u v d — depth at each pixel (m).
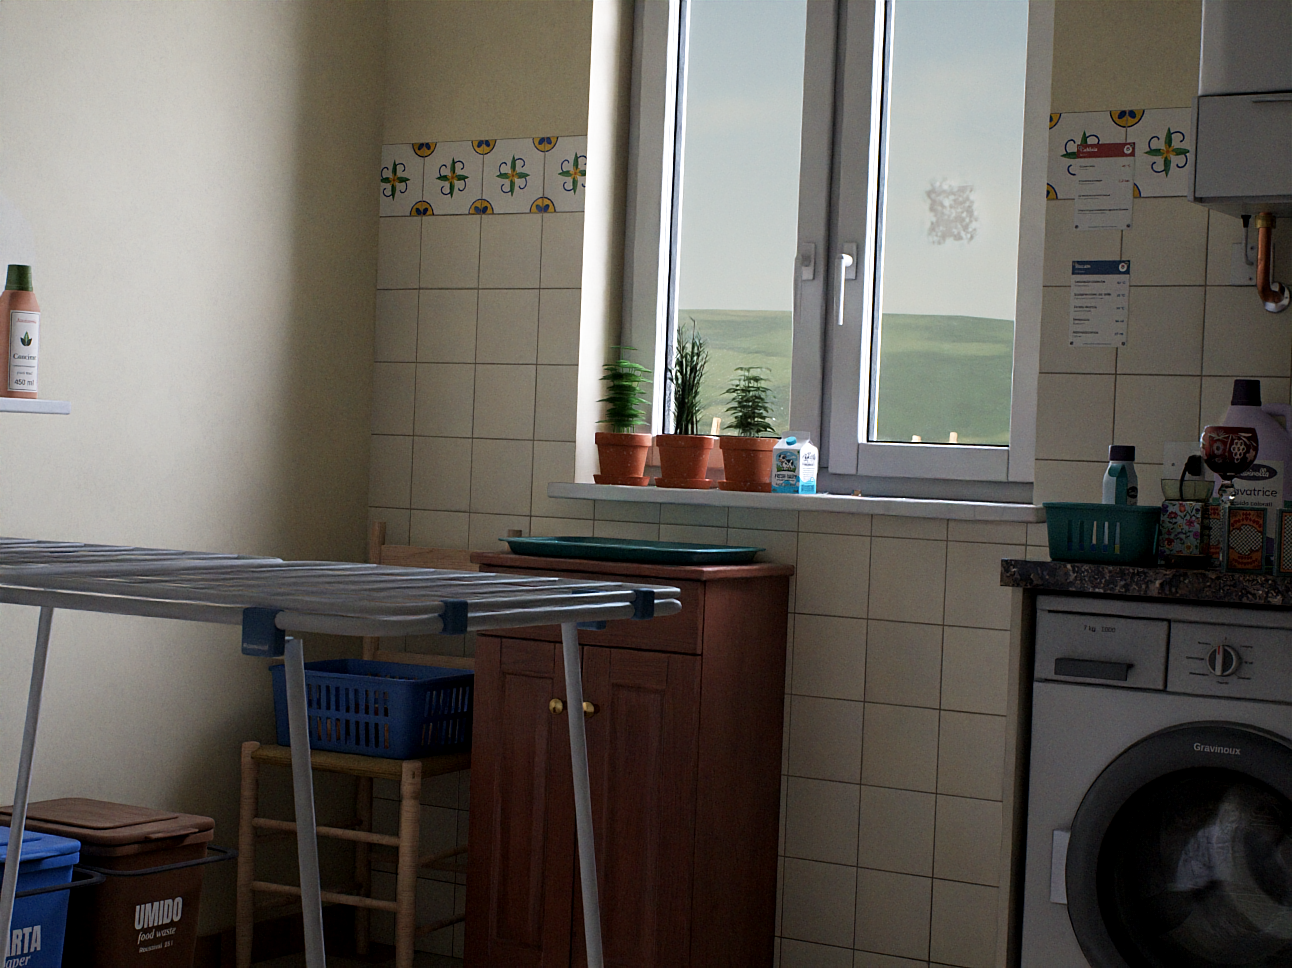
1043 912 3.428
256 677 4.549
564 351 4.559
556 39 4.578
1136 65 3.942
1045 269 4.025
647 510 4.454
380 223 4.807
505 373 4.635
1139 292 3.934
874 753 4.193
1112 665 3.343
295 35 4.564
